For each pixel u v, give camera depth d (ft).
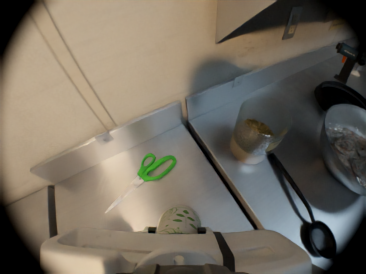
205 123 1.672
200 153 1.458
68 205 1.212
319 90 1.772
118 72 0.989
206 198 1.207
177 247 0.260
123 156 1.494
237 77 1.553
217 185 1.264
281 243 0.326
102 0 0.649
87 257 0.214
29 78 0.705
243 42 1.317
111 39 0.817
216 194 1.220
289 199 1.130
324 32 1.831
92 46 0.790
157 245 0.347
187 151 1.481
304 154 1.353
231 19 0.897
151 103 1.337
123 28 0.806
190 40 1.072
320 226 0.945
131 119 1.353
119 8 0.718
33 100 0.798
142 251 0.316
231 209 1.139
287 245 0.310
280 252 0.284
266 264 0.245
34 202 1.222
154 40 0.951
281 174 1.265
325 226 0.921
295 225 1.006
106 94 1.059
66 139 1.136
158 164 1.383
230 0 0.820
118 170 1.406
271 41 1.474
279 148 1.420
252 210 1.119
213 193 1.227
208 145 1.504
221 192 1.226
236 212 1.121
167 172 1.346
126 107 1.233
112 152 1.461
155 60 1.062
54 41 0.662
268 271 0.226
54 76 0.784
